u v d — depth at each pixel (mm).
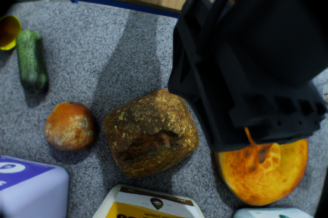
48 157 331
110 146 281
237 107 70
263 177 322
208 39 79
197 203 339
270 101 64
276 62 70
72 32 348
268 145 337
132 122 264
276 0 58
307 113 81
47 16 347
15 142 329
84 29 349
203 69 97
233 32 82
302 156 309
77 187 330
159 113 265
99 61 347
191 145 289
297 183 306
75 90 341
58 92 339
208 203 340
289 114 74
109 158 337
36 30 344
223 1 67
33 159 329
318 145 358
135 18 355
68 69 343
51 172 281
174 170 341
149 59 351
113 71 347
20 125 332
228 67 75
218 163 323
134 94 346
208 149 346
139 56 351
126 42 351
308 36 56
